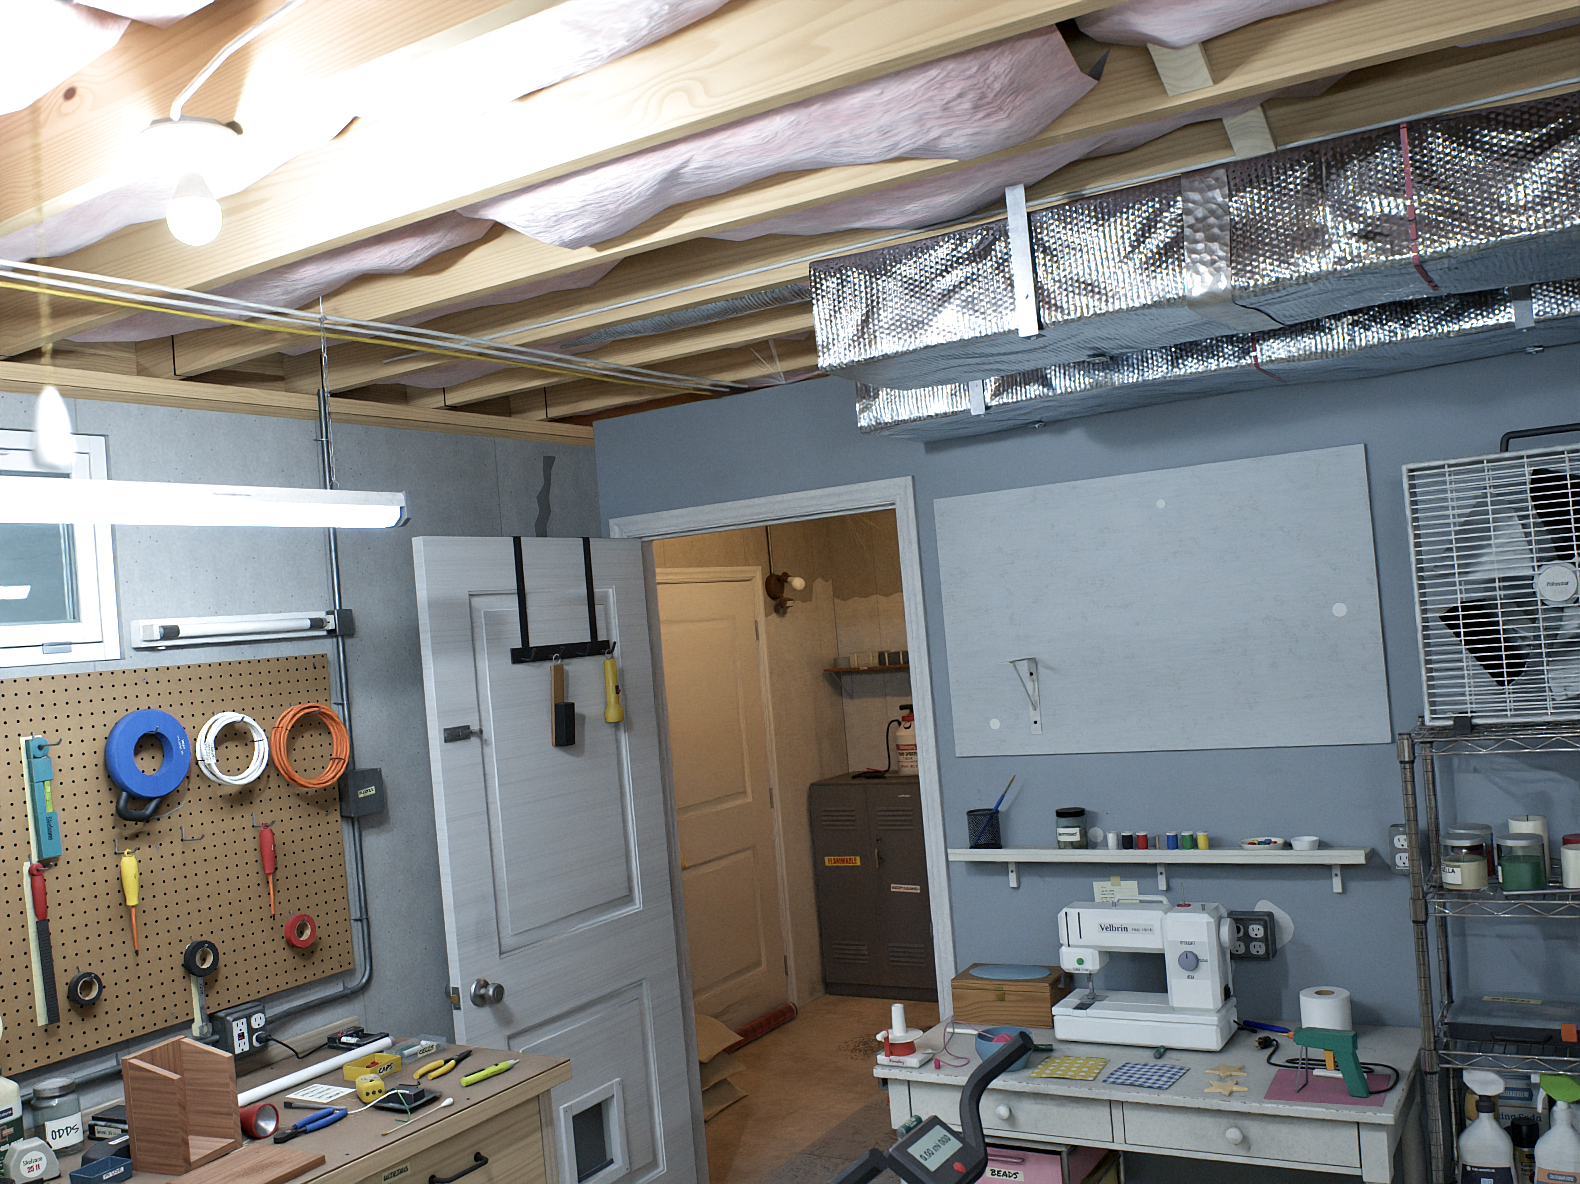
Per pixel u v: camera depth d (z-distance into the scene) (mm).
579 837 3735
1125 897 3191
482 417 3850
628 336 3129
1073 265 2242
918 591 3605
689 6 1635
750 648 6268
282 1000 3053
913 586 3617
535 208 2109
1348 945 3094
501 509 3796
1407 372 2997
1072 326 2280
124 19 1708
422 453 3561
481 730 3392
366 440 3404
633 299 2826
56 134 1814
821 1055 5633
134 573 2836
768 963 6175
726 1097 5150
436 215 2268
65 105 1802
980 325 2331
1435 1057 2642
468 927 3355
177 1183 2267
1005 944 3526
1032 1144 3036
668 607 5766
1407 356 2747
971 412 3097
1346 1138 2613
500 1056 2920
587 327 2904
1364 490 3040
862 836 6403
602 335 3124
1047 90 1789
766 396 3847
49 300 2527
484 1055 2936
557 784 3679
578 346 3270
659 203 2168
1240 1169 3230
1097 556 3360
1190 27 1701
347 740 3148
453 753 3364
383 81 1737
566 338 3147
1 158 1885
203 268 2288
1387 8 1713
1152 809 3320
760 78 1718
